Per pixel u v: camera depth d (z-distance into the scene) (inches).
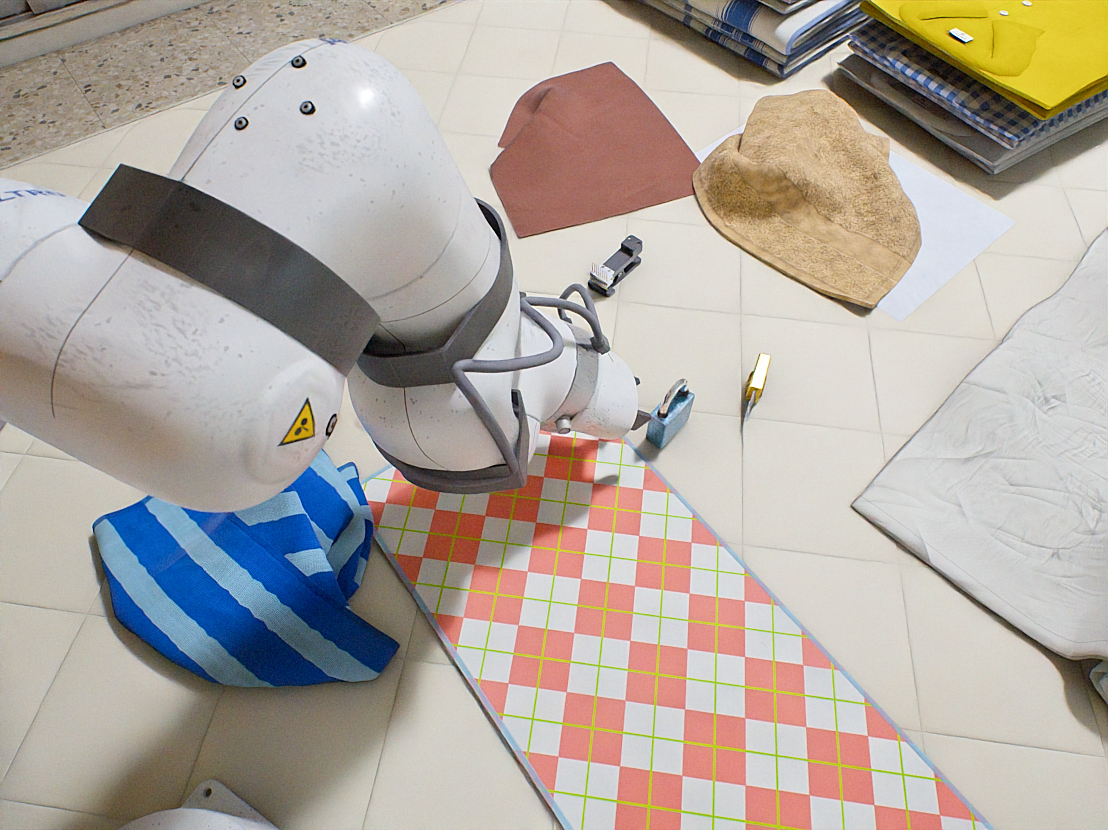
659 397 24.59
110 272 8.12
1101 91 29.69
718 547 21.35
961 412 23.55
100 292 8.04
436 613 20.19
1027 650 19.89
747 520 22.04
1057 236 29.17
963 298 27.24
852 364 25.44
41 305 8.09
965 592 20.81
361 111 8.72
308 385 8.72
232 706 18.95
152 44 77.64
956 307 26.98
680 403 22.65
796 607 20.53
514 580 20.74
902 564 21.28
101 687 19.20
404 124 9.12
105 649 19.76
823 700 18.96
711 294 27.27
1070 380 24.54
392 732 18.62
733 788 17.79
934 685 19.36
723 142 30.26
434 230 10.29
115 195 8.74
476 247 11.81
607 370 19.92
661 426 22.40
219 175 8.22
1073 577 20.77
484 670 19.33
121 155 31.70
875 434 23.81
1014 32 29.85
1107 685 18.97
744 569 20.97
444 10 39.04
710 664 19.45
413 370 12.36
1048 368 24.24
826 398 24.61
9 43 74.00
